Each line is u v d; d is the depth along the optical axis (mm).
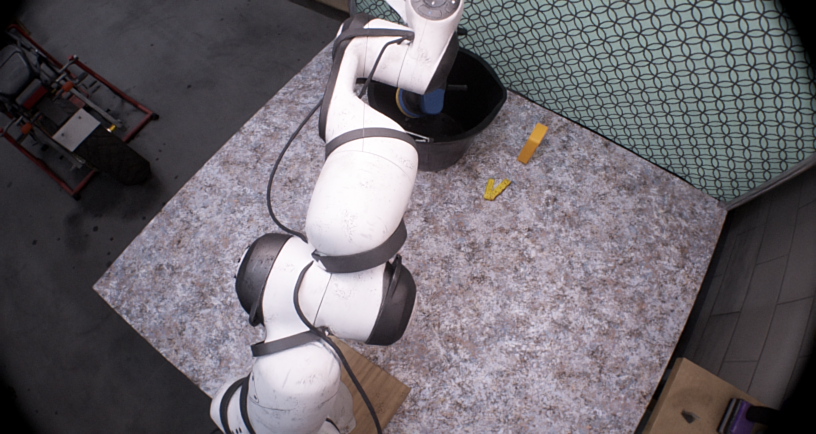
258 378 400
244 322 988
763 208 1647
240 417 510
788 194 1497
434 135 1174
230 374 938
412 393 915
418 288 1012
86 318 1870
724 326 1473
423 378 927
